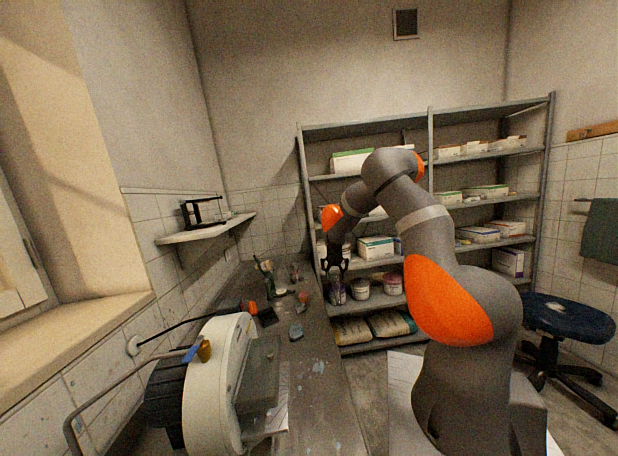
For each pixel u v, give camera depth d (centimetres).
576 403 118.2
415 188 51.1
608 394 120.4
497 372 41.8
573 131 130.8
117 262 66.9
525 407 42.0
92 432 45.0
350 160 139.3
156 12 100.2
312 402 56.7
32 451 35.4
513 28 155.8
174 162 96.2
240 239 173.1
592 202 122.4
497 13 156.3
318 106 158.7
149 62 88.2
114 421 50.1
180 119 108.4
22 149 58.5
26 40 53.8
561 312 118.7
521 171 164.0
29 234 62.7
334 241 89.1
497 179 180.5
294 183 167.5
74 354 43.2
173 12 119.4
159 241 73.5
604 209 118.4
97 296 68.5
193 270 97.4
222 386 37.9
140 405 56.2
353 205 73.4
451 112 134.1
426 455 46.3
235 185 165.0
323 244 151.1
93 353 47.6
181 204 85.9
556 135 140.5
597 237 123.1
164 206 82.5
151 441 52.5
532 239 157.7
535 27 143.0
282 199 169.5
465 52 159.8
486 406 41.5
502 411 41.8
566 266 145.0
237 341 47.2
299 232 176.2
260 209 169.6
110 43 67.8
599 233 121.9
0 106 56.1
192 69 135.3
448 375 45.4
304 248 179.4
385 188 53.8
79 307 62.5
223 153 159.6
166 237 76.6
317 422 51.6
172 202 88.5
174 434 47.3
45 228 63.1
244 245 174.4
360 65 155.5
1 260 54.9
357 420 50.8
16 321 57.2
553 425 109.8
